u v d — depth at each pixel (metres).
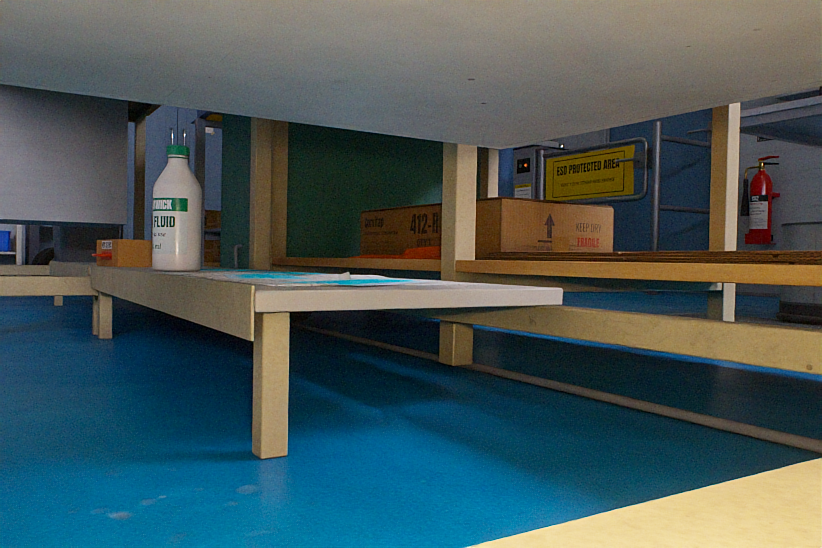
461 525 0.436
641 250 4.768
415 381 0.954
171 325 1.661
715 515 0.122
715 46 0.337
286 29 0.324
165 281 0.813
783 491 0.136
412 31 0.324
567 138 5.331
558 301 0.729
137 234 2.809
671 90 0.423
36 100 2.232
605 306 2.744
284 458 0.575
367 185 1.858
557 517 0.453
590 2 0.284
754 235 3.878
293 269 1.698
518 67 0.380
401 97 0.455
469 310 0.875
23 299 2.498
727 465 0.579
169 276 0.795
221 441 0.624
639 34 0.322
